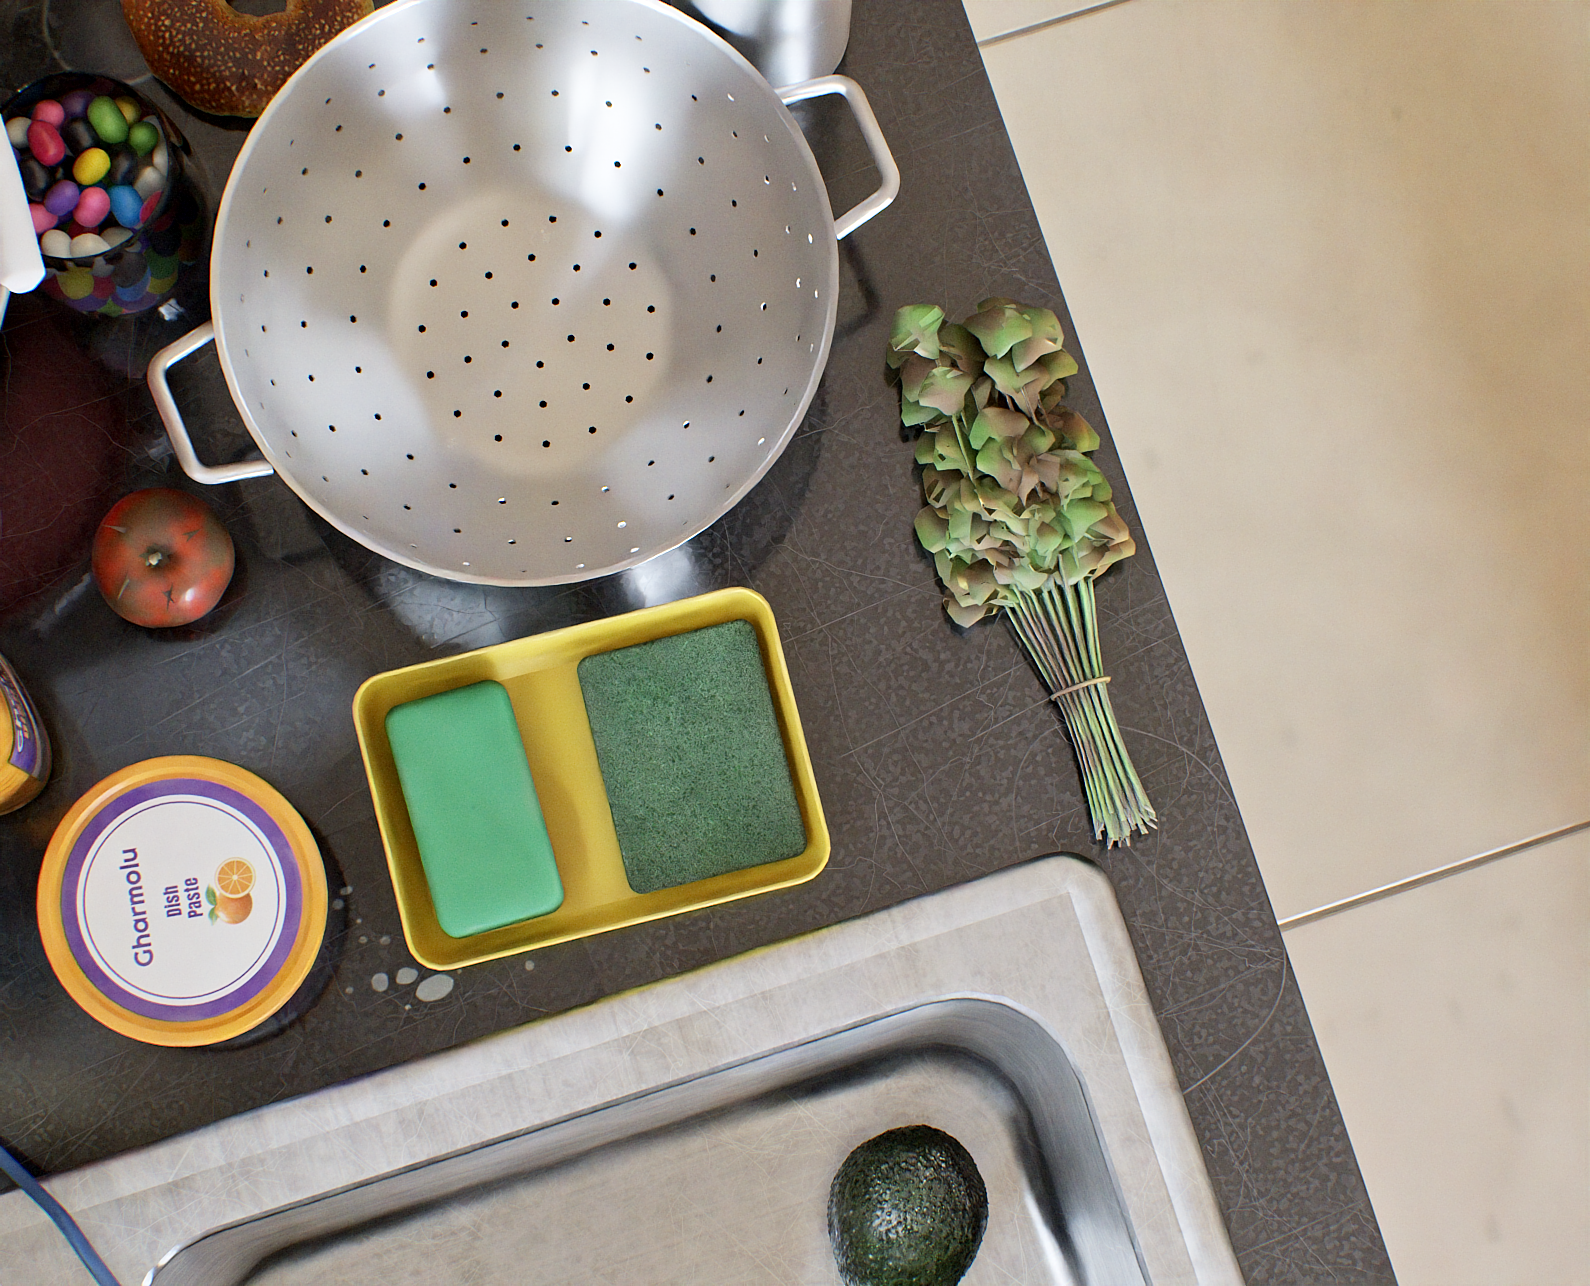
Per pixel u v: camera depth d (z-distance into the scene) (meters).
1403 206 2.558
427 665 1.621
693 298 1.648
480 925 1.606
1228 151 2.562
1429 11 2.577
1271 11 2.576
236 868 1.579
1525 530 2.528
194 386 1.659
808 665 1.644
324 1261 1.803
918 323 1.629
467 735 1.617
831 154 1.676
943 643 1.646
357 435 1.621
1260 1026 1.625
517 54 1.622
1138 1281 1.625
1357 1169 1.617
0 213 1.485
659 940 1.628
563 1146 1.738
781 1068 1.702
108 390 1.659
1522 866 2.497
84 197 1.561
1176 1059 1.622
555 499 1.628
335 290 1.632
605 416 1.646
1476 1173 2.469
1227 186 2.559
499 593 1.648
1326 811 2.501
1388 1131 2.473
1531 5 2.578
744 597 1.632
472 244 1.656
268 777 1.636
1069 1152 1.713
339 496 1.590
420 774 1.614
